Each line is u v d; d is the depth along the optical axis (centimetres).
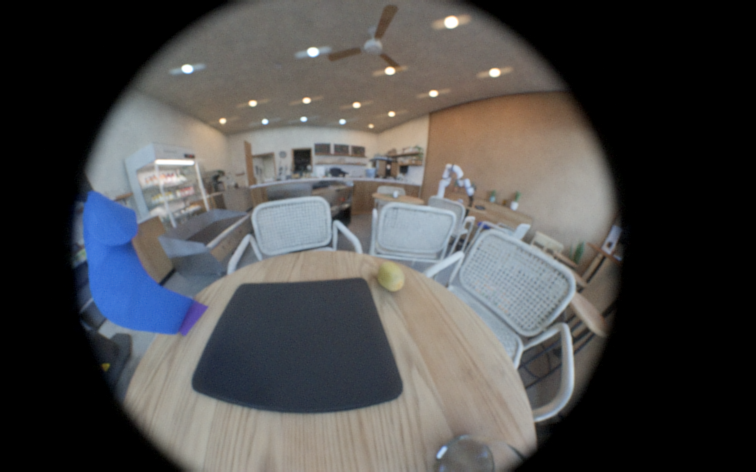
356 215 326.4
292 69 107.0
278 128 346.3
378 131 436.1
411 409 7.6
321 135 408.5
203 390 6.1
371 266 29.1
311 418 7.2
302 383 10.0
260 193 231.0
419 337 14.9
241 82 101.1
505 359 8.6
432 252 83.6
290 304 19.3
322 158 457.9
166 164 82.7
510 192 131.0
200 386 6.3
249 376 9.4
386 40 56.6
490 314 40.9
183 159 102.7
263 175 743.0
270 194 118.0
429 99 169.8
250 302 18.6
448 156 230.1
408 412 7.4
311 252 33.8
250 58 61.3
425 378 10.2
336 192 149.8
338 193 156.1
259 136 337.7
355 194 299.6
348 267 28.7
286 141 381.9
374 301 20.8
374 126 387.4
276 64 87.0
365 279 25.5
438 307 18.8
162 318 8.0
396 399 8.7
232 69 66.8
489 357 9.9
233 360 10.4
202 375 7.4
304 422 6.8
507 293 35.5
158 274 80.3
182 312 12.0
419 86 138.0
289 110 248.3
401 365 12.0
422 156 297.4
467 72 65.8
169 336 9.3
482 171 169.7
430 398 8.1
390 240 85.4
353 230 239.7
